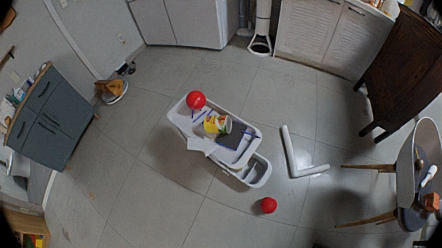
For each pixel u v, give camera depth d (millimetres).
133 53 1659
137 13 1315
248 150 558
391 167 374
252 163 866
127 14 1303
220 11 1138
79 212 679
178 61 1500
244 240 629
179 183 840
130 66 1604
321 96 1095
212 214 728
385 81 609
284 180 793
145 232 662
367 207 566
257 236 634
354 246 444
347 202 633
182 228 686
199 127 666
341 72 1171
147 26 1472
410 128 758
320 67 1268
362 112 964
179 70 1410
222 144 598
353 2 567
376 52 744
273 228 648
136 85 1374
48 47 583
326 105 1043
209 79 1293
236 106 1110
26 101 382
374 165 495
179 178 857
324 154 839
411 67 335
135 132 1065
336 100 1060
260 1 983
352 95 1073
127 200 777
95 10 894
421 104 322
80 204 721
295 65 1322
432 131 206
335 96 1083
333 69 1200
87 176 865
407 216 160
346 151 819
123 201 771
